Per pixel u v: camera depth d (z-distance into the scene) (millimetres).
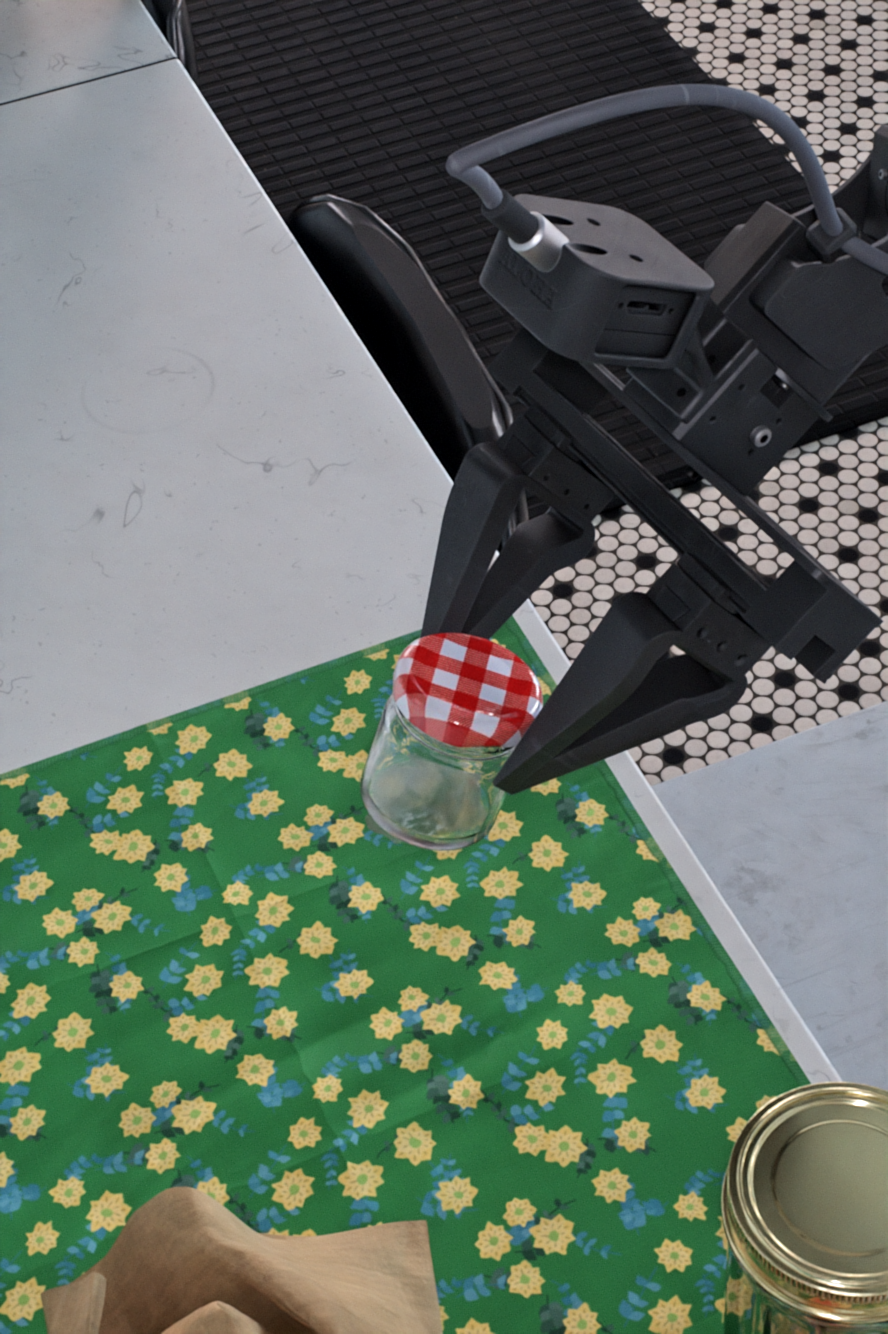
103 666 982
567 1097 823
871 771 1115
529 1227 788
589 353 575
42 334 1142
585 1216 790
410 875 895
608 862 895
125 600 1009
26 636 997
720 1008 845
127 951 876
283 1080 833
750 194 2711
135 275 1171
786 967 1038
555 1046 837
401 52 2959
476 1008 851
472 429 1208
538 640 981
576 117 537
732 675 652
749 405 637
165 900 893
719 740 2135
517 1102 822
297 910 886
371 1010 852
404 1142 813
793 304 622
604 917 877
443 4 3033
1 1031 854
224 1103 828
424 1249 782
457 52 2952
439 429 1240
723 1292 768
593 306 567
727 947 866
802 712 2154
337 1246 772
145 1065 841
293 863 902
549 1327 762
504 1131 814
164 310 1150
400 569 1015
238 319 1143
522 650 976
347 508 1044
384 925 879
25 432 1091
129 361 1124
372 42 2978
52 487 1063
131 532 1039
